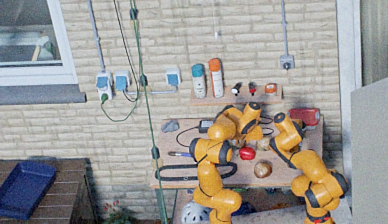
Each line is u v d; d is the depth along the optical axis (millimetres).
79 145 6709
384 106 4304
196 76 6136
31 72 6512
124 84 6237
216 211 5665
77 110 6531
